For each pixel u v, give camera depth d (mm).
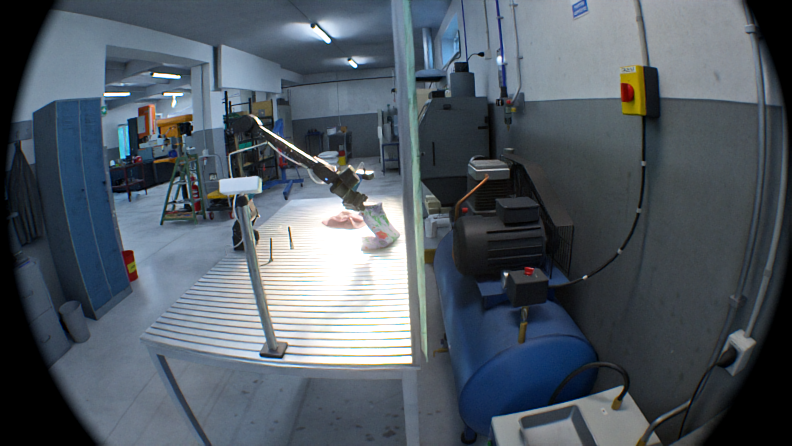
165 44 3788
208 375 1673
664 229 807
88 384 1254
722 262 545
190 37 4309
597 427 666
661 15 681
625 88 819
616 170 1081
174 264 3311
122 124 9393
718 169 567
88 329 1762
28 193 1579
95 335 1787
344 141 10170
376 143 11531
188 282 2901
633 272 970
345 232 1710
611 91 1054
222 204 5281
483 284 1265
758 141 394
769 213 389
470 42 3422
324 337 861
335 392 1641
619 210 1072
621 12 880
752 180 446
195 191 5594
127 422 1103
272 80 7826
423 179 2865
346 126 10779
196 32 4148
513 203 1289
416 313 719
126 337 1878
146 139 9451
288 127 10618
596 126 1200
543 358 927
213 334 842
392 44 7255
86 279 1961
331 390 1656
